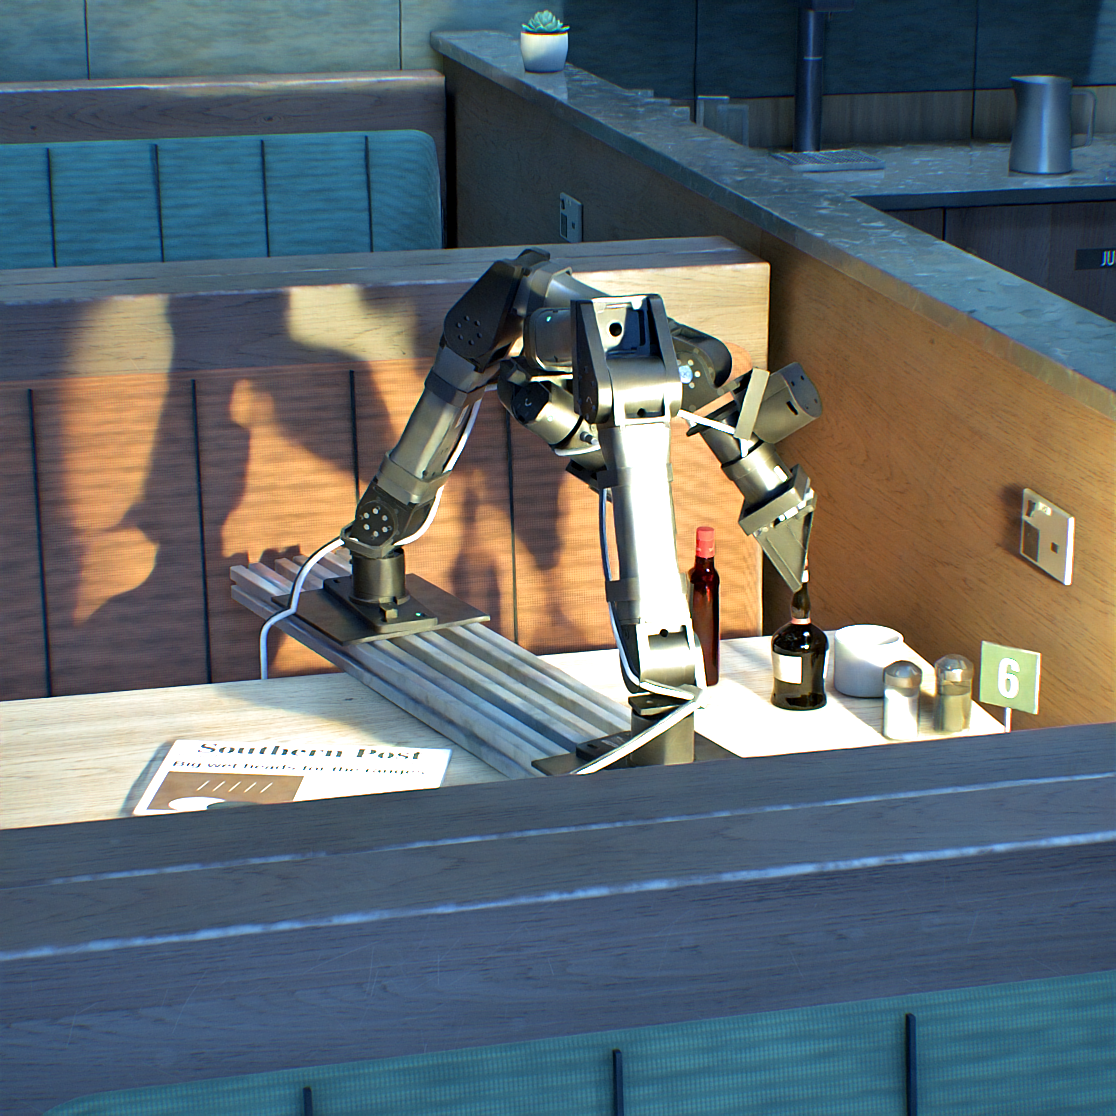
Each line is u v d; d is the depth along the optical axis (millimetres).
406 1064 1795
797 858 1845
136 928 1738
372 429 3621
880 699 3123
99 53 5385
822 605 3691
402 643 3196
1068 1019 1910
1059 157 5469
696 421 2997
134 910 1764
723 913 1827
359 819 1905
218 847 1859
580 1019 1822
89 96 5285
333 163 5427
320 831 1885
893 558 3435
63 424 3520
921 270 3327
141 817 1907
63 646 3558
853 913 1852
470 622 3238
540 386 3008
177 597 3584
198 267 3677
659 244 3839
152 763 2930
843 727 3039
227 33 5438
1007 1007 1897
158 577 3574
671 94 5706
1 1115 1735
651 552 2742
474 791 1954
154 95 5316
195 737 3002
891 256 3407
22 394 3505
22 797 2840
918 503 3344
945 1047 1888
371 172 5447
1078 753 2028
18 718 3055
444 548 3665
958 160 5627
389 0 5501
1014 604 3097
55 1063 1734
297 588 3214
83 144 5305
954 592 3258
